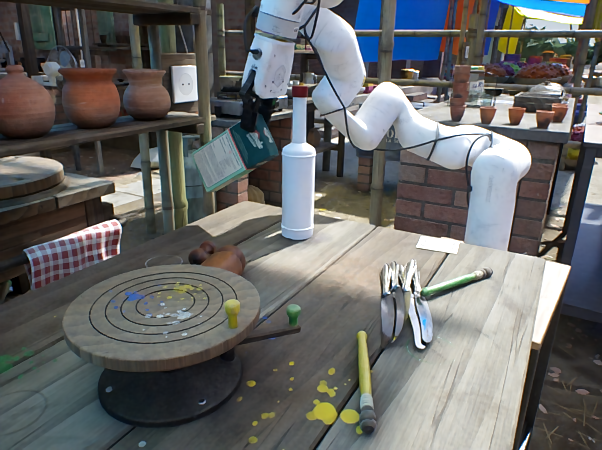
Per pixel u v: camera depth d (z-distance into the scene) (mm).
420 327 640
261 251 885
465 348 605
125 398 491
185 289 538
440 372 558
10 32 6125
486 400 514
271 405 501
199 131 1036
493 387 535
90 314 484
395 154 3881
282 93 923
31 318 652
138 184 4213
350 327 646
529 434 1332
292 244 920
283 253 879
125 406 481
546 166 1912
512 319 673
